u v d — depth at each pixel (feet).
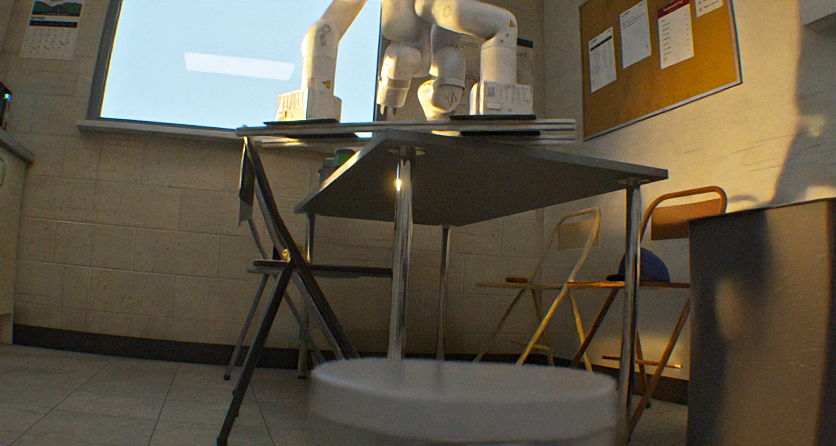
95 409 5.084
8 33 8.583
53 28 8.834
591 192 5.970
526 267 10.889
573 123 4.092
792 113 5.778
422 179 5.819
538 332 7.780
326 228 9.921
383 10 5.102
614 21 9.203
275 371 9.104
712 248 3.985
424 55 5.103
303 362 8.601
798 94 5.687
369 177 5.859
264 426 5.391
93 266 8.764
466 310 10.479
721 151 6.892
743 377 3.572
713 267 3.963
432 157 4.856
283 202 9.758
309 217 8.843
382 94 5.166
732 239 3.798
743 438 3.480
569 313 9.964
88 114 9.073
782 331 3.294
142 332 8.897
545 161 4.748
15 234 8.228
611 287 6.275
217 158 9.512
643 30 8.464
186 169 9.350
